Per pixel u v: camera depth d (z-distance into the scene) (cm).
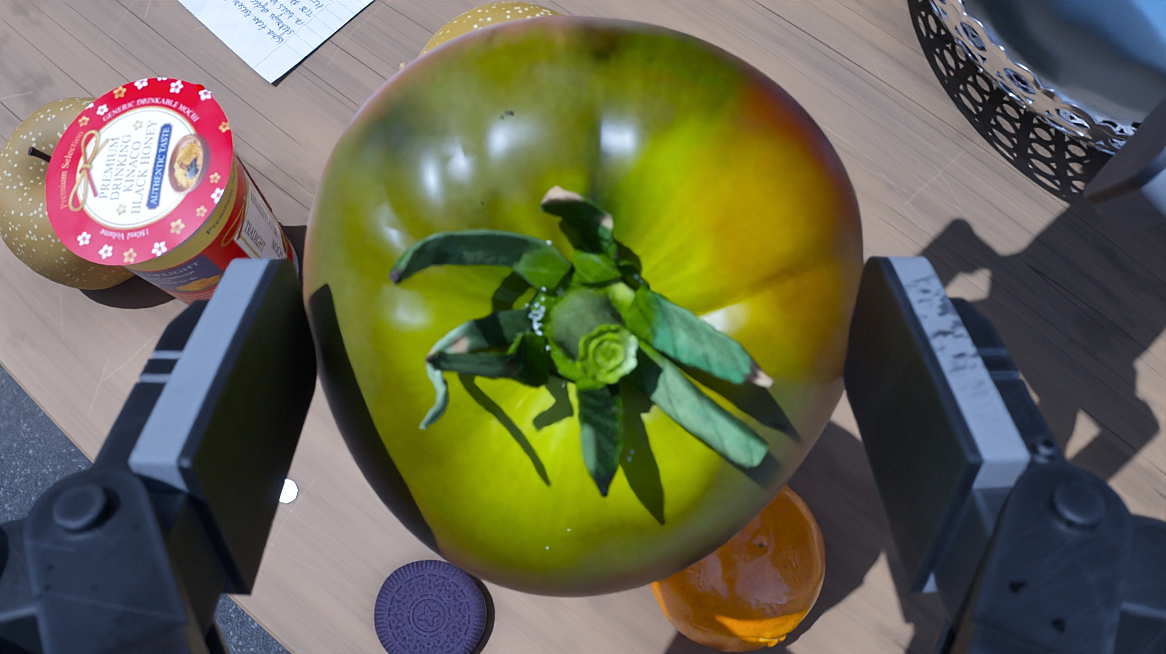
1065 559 6.6
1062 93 39.3
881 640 33.2
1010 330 37.0
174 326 10.0
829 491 35.0
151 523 7.0
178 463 7.7
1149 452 35.3
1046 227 38.5
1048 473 7.4
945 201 38.8
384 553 34.3
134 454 7.8
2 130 40.0
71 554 6.7
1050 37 40.9
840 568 34.1
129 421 8.7
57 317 37.1
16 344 36.8
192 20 41.7
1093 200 9.7
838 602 33.7
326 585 33.9
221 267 30.4
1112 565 6.6
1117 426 35.7
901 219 38.5
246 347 9.2
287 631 33.3
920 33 41.5
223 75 40.7
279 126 39.9
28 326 37.0
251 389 9.3
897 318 9.7
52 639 6.1
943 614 33.5
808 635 33.3
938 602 33.6
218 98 40.4
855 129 39.8
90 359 36.6
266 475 9.7
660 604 30.0
